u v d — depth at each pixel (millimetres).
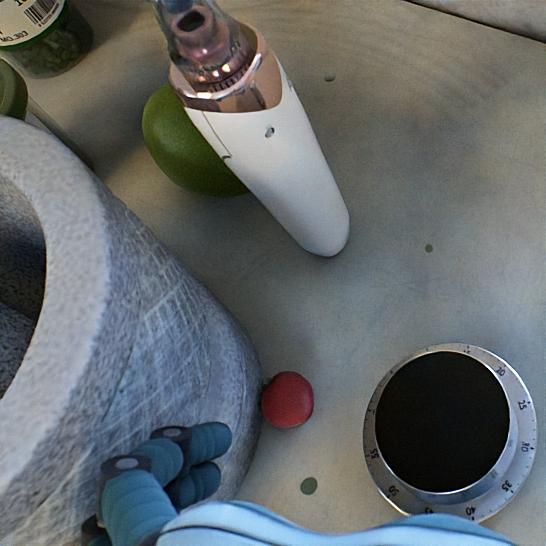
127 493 173
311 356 337
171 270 255
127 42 449
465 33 425
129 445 218
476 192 372
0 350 229
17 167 221
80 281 200
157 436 206
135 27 455
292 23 443
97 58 445
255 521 152
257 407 317
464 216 365
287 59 429
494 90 403
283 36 439
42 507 195
